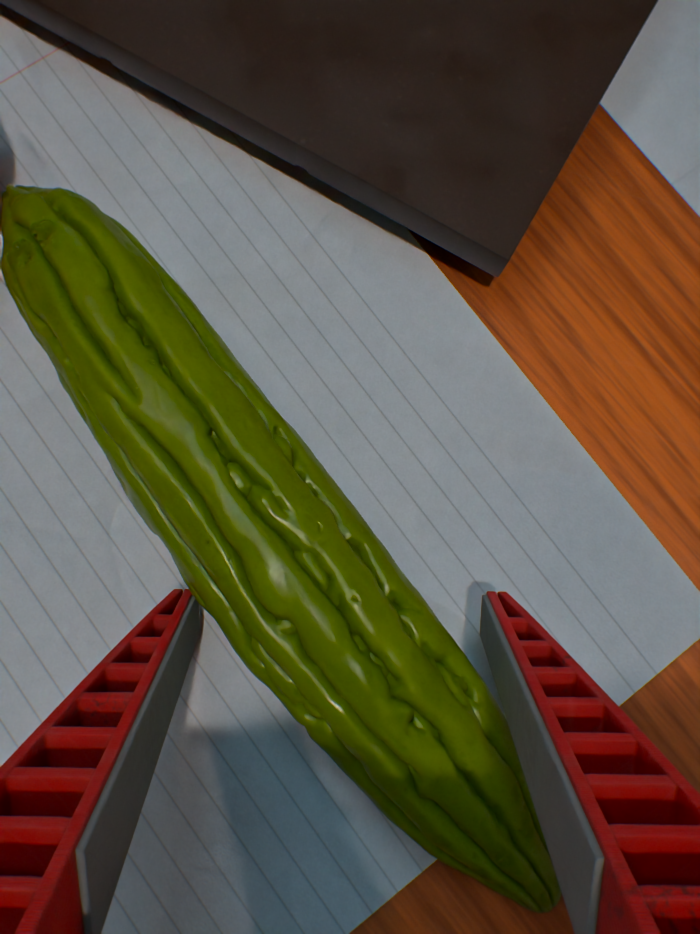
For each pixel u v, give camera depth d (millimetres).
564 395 192
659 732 178
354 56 185
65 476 182
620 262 200
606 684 179
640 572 184
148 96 202
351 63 184
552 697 125
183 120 201
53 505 181
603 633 181
